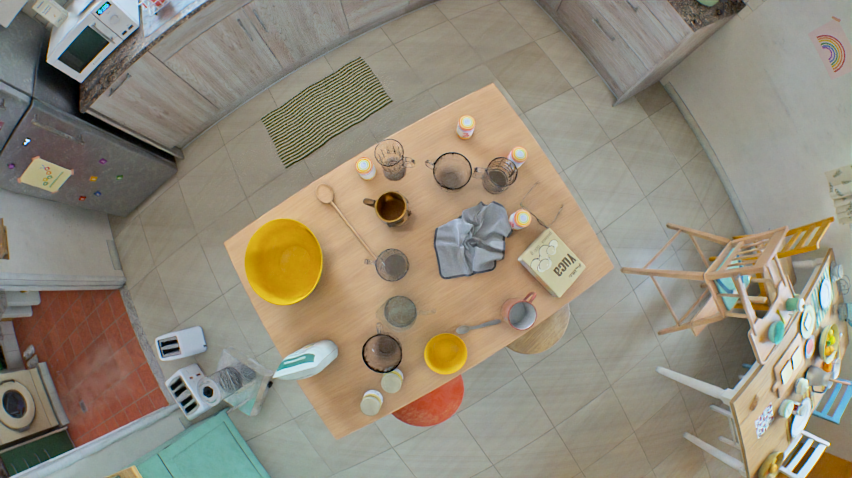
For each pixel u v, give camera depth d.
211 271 1.777
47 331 1.653
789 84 1.055
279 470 1.634
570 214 0.941
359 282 0.906
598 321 1.789
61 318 1.680
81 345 1.666
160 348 1.496
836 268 1.055
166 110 1.433
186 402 1.528
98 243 1.610
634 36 1.458
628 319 1.793
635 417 1.715
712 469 1.650
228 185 1.842
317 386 0.866
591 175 1.895
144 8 1.018
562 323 1.157
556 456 1.683
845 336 1.049
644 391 1.737
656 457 1.675
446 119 0.968
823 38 0.702
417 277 0.911
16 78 0.555
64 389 1.597
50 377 1.587
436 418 1.107
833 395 1.020
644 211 1.876
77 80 0.926
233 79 1.595
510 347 1.145
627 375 1.750
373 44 1.974
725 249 1.290
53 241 1.198
